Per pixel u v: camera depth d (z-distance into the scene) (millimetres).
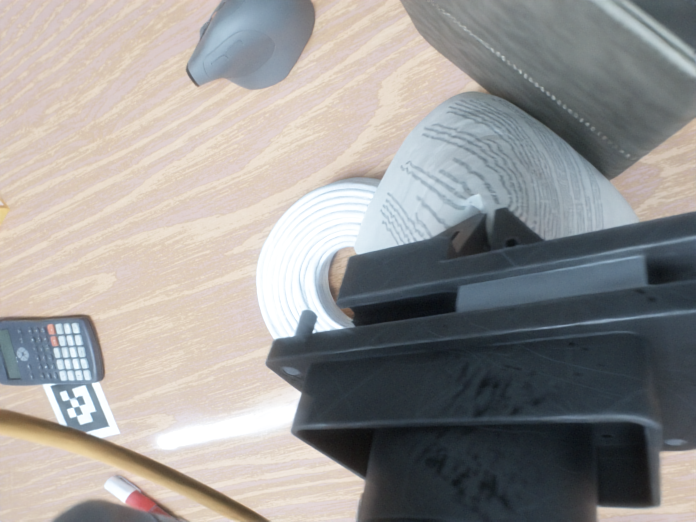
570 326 91
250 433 503
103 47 442
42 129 482
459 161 205
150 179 462
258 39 352
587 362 90
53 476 602
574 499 95
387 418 103
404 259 123
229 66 364
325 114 402
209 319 482
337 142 405
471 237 139
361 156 402
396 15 369
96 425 560
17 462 614
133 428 546
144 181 465
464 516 88
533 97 281
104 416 553
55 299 531
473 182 177
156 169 458
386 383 109
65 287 523
